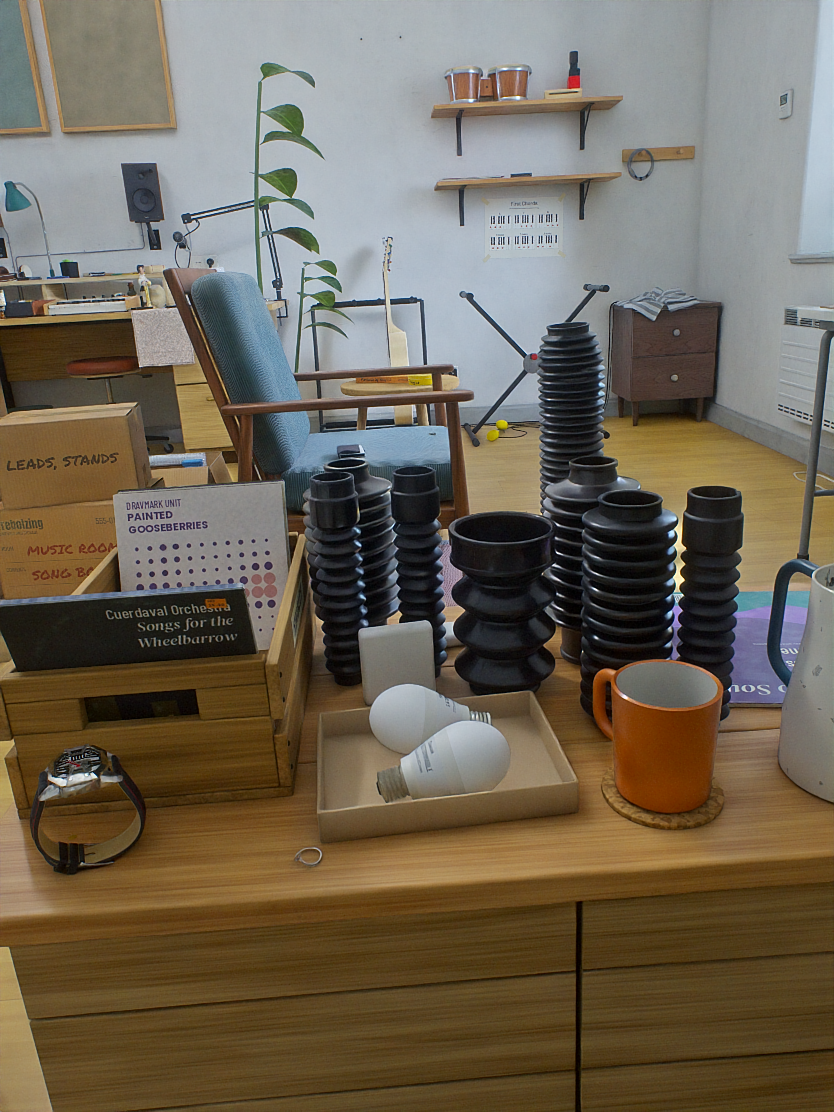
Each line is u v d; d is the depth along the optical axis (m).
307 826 0.643
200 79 4.124
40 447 1.907
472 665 0.806
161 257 4.376
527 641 0.776
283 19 4.061
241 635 0.643
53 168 4.217
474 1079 0.691
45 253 4.341
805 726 0.639
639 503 0.721
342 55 4.122
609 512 0.688
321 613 0.843
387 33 4.102
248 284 2.122
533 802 0.633
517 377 4.269
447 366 2.450
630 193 4.391
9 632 0.624
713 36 4.117
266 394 1.948
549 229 4.426
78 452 1.925
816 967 0.667
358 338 4.556
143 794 0.672
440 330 4.565
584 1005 0.670
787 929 0.654
